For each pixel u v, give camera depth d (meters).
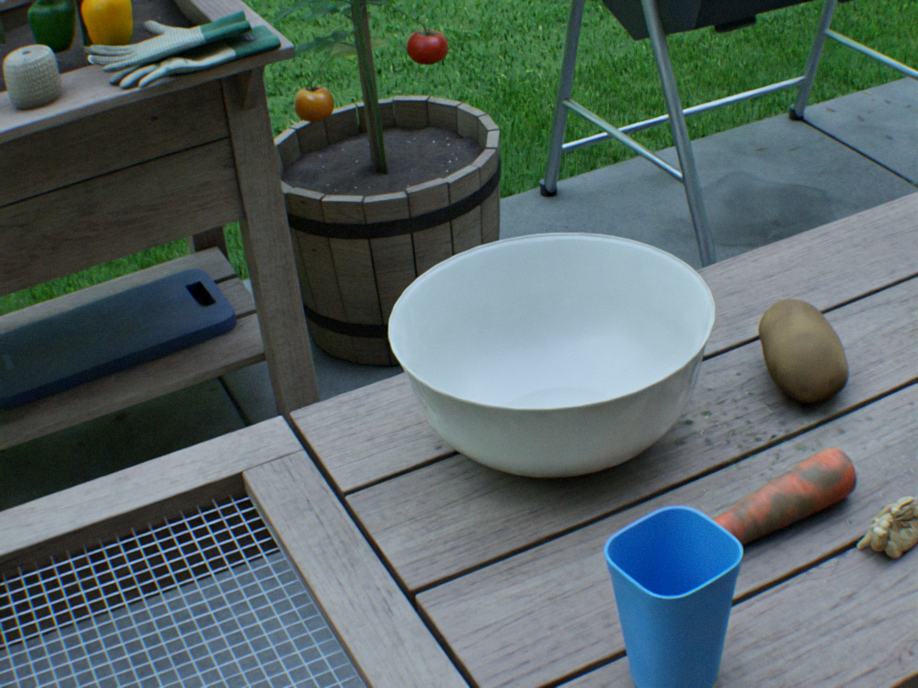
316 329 2.613
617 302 1.044
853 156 3.161
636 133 3.353
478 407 0.874
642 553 0.772
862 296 1.128
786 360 0.988
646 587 0.784
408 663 0.818
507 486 0.956
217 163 2.056
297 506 0.954
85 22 1.885
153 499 0.970
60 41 1.934
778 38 3.823
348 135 2.725
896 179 3.050
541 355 1.054
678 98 2.491
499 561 0.899
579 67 3.705
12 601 0.956
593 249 1.038
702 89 3.540
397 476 0.981
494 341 1.051
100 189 1.983
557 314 1.060
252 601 2.061
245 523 0.966
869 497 0.911
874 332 1.077
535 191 3.126
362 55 2.410
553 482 0.955
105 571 0.984
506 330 1.055
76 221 1.986
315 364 2.602
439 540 0.913
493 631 0.837
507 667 0.810
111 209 2.005
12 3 2.270
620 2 2.627
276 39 1.877
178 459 1.009
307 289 2.542
